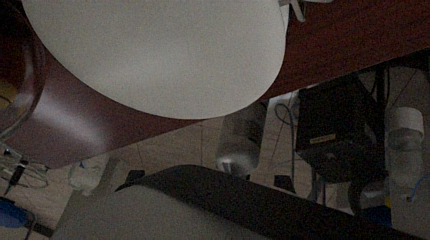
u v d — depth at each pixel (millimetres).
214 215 69
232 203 69
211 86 149
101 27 135
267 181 2469
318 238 56
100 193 2512
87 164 2499
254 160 1534
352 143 1165
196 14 122
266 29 124
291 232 58
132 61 146
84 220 77
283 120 1923
